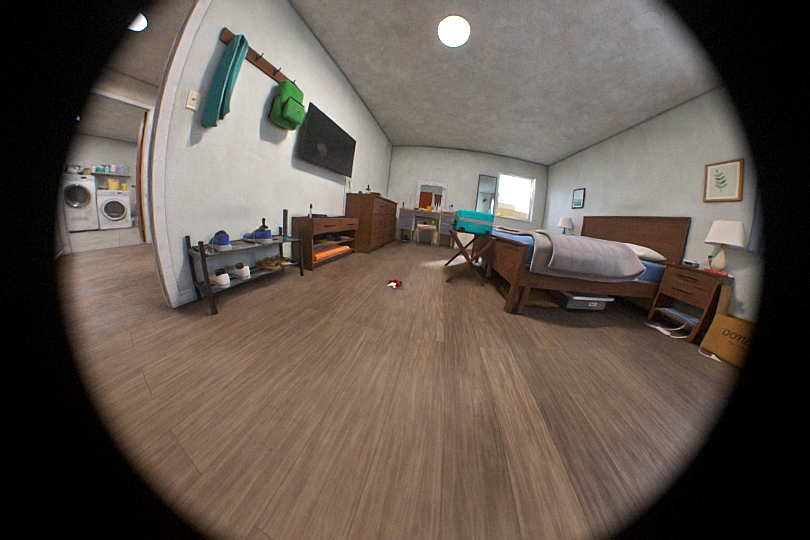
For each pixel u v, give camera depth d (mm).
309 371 469
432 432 326
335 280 1308
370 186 3053
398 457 254
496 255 1468
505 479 184
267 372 404
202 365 306
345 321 814
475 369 573
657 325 633
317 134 1321
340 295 1080
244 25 382
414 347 695
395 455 259
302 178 1411
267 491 114
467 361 619
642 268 626
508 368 564
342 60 1236
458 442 295
